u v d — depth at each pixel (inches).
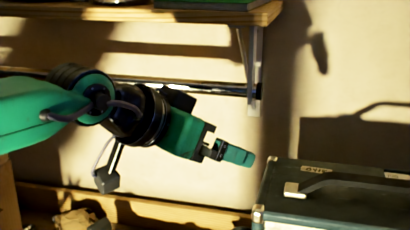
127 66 37.39
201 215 38.79
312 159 35.90
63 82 15.01
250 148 37.01
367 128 33.87
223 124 36.90
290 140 35.84
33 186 42.91
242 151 20.07
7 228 33.76
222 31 34.24
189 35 35.04
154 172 40.33
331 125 34.52
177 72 36.39
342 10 31.46
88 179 42.59
